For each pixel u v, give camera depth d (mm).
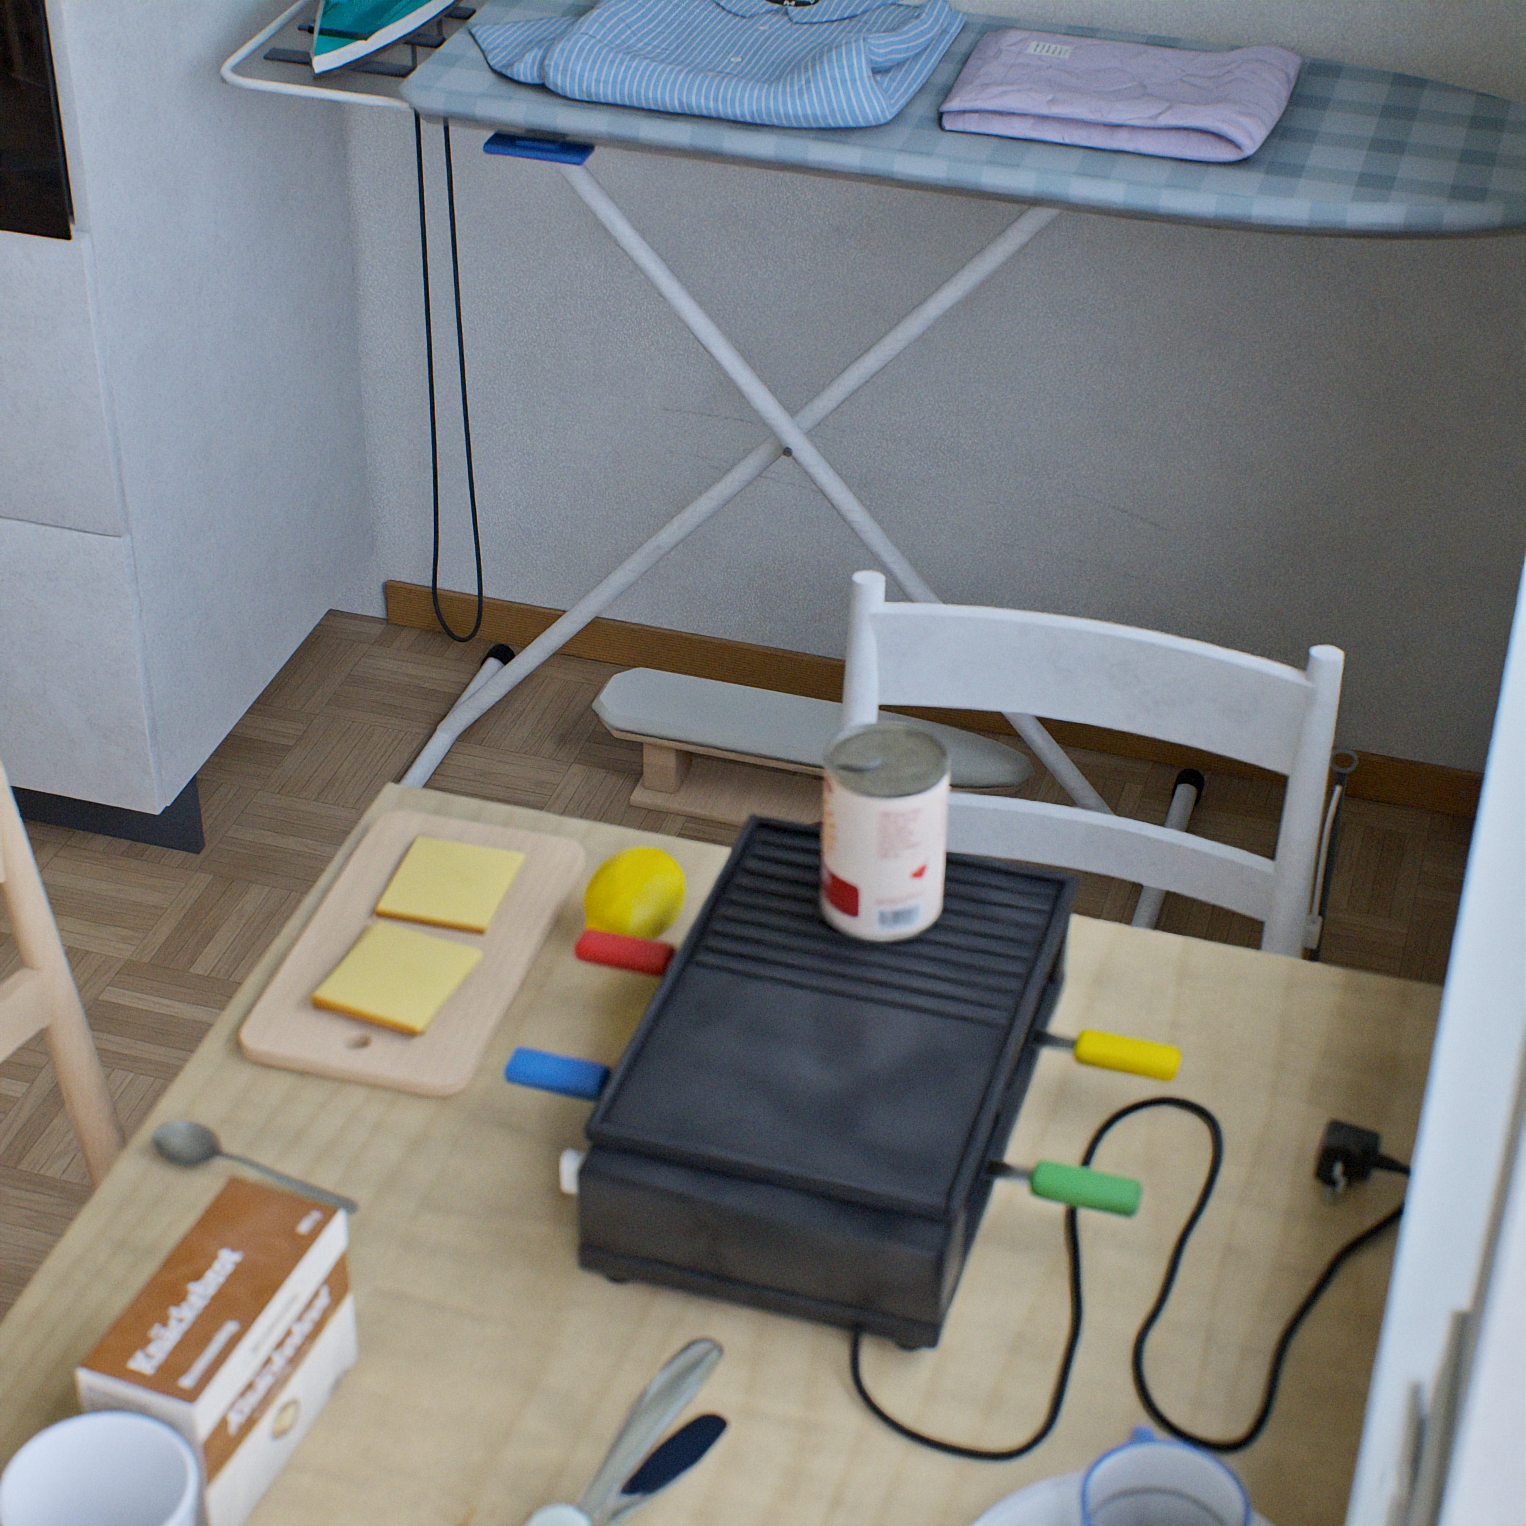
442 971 1845
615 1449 1473
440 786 3340
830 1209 1581
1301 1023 1849
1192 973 1888
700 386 3309
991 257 2839
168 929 3121
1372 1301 1652
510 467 3448
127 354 2861
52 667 3045
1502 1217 932
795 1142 1614
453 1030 1817
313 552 3384
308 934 1893
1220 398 3124
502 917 1909
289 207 3157
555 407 3383
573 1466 1548
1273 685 2091
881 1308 1592
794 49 2751
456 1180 1724
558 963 1890
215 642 3172
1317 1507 1530
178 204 2908
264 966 1885
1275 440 3132
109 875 3198
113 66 2734
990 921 1776
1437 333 3011
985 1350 1618
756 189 3152
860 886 1733
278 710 3462
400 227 3312
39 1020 2060
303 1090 1788
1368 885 3205
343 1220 1548
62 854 3228
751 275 3212
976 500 3283
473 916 1900
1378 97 2725
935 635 2157
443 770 3365
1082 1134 1762
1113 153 2615
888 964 1738
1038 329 3144
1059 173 2579
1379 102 2715
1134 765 3387
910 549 3345
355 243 3342
